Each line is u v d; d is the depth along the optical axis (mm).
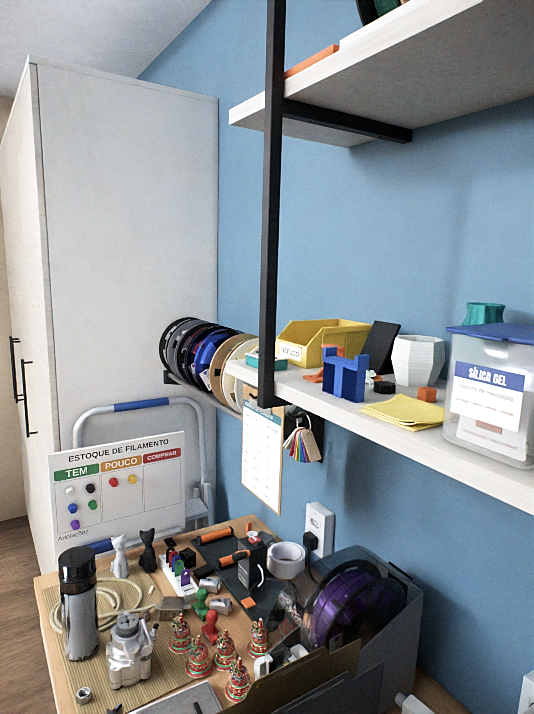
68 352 1420
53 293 1369
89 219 1384
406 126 866
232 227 1515
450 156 824
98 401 1495
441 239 853
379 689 673
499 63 588
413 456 571
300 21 1142
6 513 2880
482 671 853
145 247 1484
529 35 515
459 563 877
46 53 1945
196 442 1708
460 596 881
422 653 972
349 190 1045
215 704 850
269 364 810
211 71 1551
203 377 1282
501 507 795
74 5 1565
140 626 929
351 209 1044
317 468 1230
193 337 1330
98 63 2030
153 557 1234
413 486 957
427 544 938
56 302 1378
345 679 623
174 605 1081
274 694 628
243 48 1372
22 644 1968
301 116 755
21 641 1983
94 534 1256
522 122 715
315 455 837
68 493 1181
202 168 1535
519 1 450
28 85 1277
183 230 1539
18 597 2237
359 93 706
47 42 1844
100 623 1061
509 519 785
